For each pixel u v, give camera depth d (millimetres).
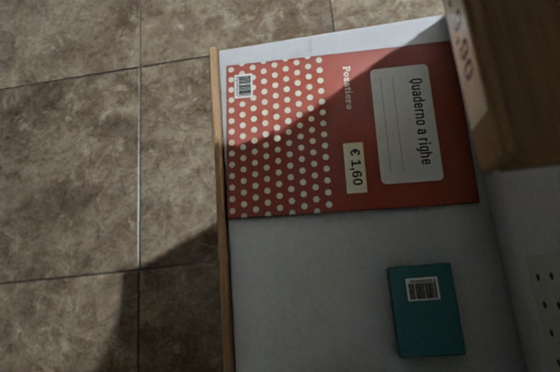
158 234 1182
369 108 524
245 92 555
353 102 529
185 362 1082
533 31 185
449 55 527
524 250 404
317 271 487
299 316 477
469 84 182
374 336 460
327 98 536
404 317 443
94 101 1324
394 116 517
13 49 1424
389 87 528
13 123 1347
